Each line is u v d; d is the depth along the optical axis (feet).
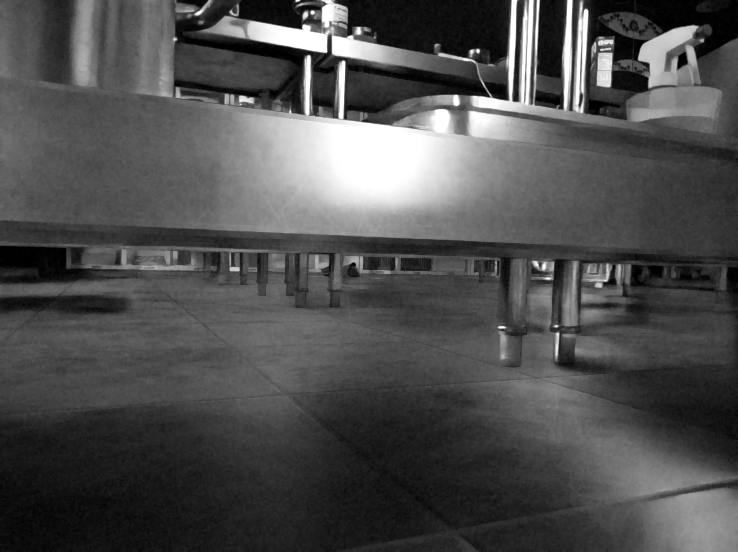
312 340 3.531
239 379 2.376
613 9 23.248
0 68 0.659
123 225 0.542
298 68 6.296
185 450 1.507
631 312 6.312
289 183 0.602
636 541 1.082
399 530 1.098
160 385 2.229
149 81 0.857
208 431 1.672
